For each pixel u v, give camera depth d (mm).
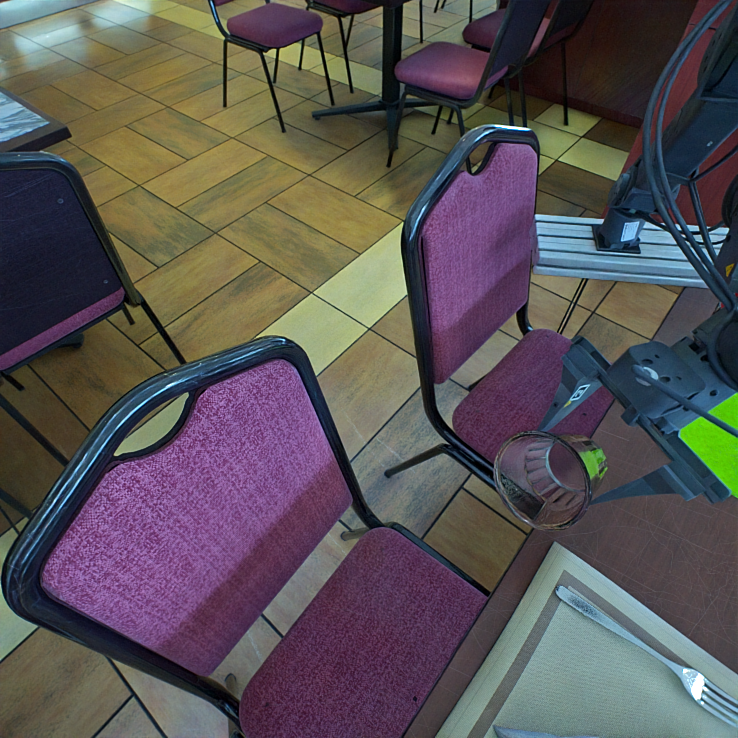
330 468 712
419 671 699
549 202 2205
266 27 2333
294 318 1785
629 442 620
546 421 446
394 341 1708
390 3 1719
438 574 791
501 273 939
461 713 446
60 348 1714
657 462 602
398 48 2490
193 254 2021
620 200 717
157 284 1911
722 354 339
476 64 2018
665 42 2273
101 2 4078
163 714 1058
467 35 2318
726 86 455
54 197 882
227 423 515
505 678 462
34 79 3136
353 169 2405
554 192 2253
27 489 1387
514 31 1767
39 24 3772
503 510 1326
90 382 1619
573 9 2097
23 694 1085
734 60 434
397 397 1561
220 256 2010
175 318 1795
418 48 3346
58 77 3149
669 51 2284
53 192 874
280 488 630
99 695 1081
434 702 455
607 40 2418
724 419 635
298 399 596
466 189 743
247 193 2291
